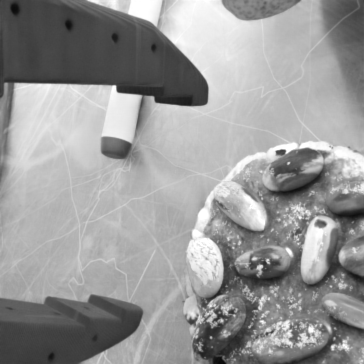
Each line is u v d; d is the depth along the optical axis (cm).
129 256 19.4
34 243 23.1
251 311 14.1
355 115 15.4
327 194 13.6
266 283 14.0
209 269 14.6
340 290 12.8
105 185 21.2
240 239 14.9
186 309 15.6
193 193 18.4
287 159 13.9
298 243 13.7
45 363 9.6
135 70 10.0
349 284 12.7
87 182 21.9
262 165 15.1
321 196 13.7
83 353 10.3
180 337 17.2
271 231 14.3
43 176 23.9
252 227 14.5
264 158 15.3
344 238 13.1
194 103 11.6
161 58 10.4
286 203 14.3
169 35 21.1
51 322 9.7
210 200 16.0
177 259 18.1
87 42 9.0
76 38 8.8
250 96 17.9
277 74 17.5
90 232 21.1
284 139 16.7
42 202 23.4
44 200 23.4
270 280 14.0
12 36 7.9
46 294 21.7
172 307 17.7
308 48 17.0
